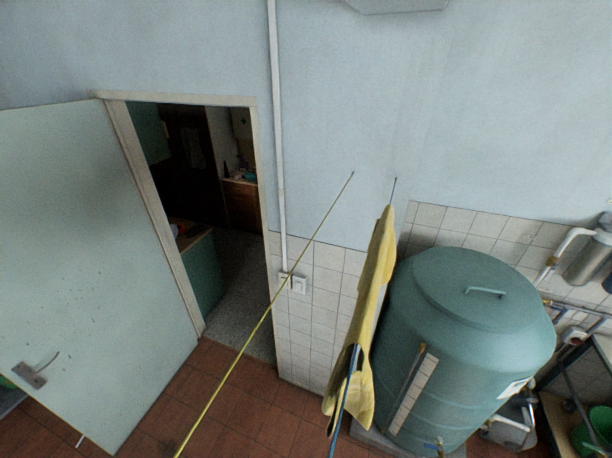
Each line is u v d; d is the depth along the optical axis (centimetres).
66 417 134.9
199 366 219.1
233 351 230.2
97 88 117.8
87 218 126.0
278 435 178.3
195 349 232.0
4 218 98.1
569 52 96.7
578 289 140.7
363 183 93.6
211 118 308.5
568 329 153.5
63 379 129.8
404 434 152.1
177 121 318.9
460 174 132.8
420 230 157.3
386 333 135.7
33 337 114.3
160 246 177.5
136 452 171.0
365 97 78.6
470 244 150.1
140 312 167.3
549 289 146.4
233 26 82.0
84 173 121.0
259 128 97.6
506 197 130.4
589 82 98.8
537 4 93.4
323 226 111.0
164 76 101.2
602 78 97.0
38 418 187.7
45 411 191.5
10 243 101.1
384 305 138.1
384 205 95.1
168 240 183.0
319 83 81.3
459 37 105.7
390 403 148.7
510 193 128.8
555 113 107.0
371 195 95.0
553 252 135.5
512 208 132.1
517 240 139.1
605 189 114.0
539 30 96.6
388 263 77.3
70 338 129.2
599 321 141.4
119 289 149.8
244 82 90.3
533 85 105.1
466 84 112.8
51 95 132.2
